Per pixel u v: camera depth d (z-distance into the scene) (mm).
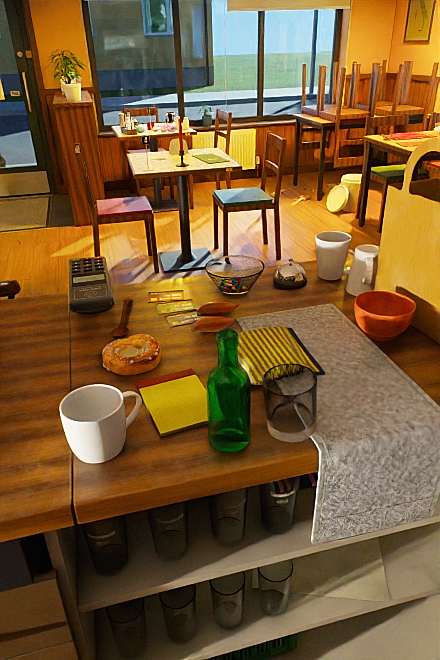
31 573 740
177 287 1272
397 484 819
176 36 5417
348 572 1158
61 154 5517
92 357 998
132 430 807
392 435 776
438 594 1408
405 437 779
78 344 1043
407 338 1029
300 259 3863
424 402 843
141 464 742
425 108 4966
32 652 832
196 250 4048
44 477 725
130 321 1123
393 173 4195
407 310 1034
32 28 4926
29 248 4225
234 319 1080
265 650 1257
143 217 3488
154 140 4844
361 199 4386
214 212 3948
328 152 6265
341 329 1058
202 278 1316
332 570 1163
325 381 901
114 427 722
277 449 761
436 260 970
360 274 1179
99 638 1047
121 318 1102
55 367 971
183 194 3628
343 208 4901
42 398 887
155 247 3612
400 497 837
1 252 4159
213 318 1058
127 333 1051
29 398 888
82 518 695
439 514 996
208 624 1065
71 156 4400
